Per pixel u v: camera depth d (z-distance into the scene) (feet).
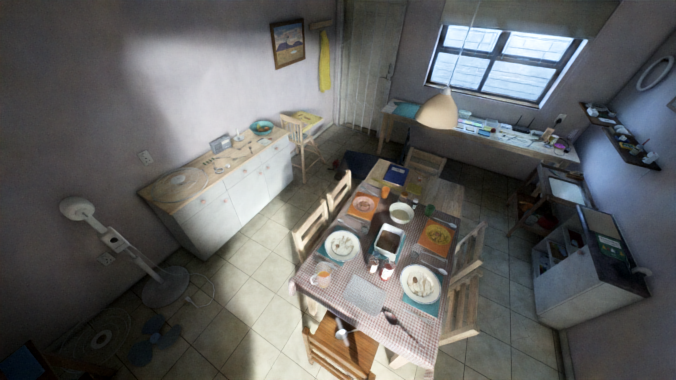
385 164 7.927
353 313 4.349
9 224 4.353
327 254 5.256
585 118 8.887
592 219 6.133
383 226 5.706
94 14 4.333
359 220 6.033
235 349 5.881
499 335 6.316
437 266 5.144
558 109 9.125
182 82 6.128
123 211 6.006
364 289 4.708
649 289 4.730
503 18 8.348
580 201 7.097
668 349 4.082
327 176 11.117
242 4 6.802
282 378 5.489
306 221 5.404
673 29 6.778
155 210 6.515
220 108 7.418
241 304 6.686
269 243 8.236
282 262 7.707
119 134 5.338
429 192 6.947
